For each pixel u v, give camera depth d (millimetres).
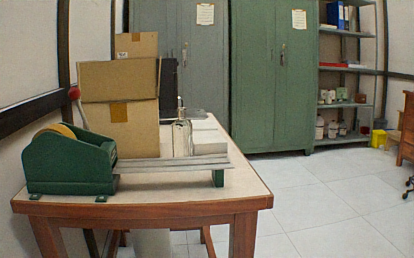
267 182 2324
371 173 2351
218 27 2468
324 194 2047
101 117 746
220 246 1499
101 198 538
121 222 568
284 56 2612
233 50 2533
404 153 2350
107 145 589
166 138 989
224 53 2529
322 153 2973
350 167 2535
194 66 2519
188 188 610
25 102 634
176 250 1460
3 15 513
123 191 588
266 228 1661
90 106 733
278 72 2635
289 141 2818
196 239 1568
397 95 3132
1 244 463
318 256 1339
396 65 3094
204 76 2552
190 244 1518
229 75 2680
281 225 1682
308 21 2565
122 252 1410
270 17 2508
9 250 491
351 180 2249
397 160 2457
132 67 724
